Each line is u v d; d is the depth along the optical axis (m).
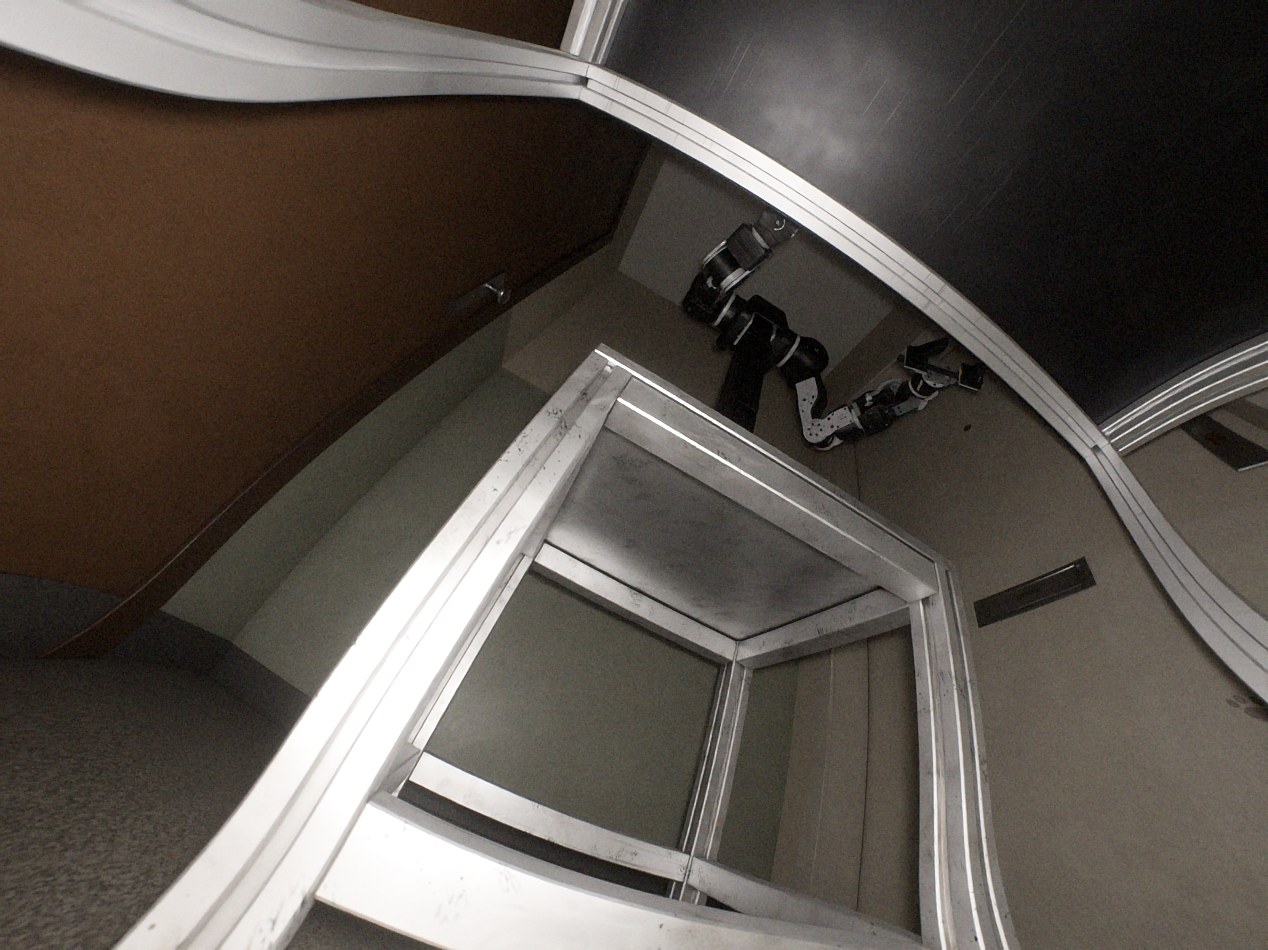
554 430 0.269
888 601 0.404
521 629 0.968
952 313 0.458
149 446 0.355
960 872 0.193
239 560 0.609
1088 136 0.304
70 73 0.209
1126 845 0.451
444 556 0.186
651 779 0.880
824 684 1.081
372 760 0.127
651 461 0.402
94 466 0.308
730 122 0.421
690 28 0.359
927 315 0.463
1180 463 0.610
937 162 0.377
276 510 0.664
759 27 0.341
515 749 0.806
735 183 0.469
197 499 0.458
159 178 0.256
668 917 0.133
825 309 2.075
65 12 0.102
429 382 1.013
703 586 0.546
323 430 0.676
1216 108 0.272
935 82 0.324
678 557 0.513
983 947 0.166
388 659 0.156
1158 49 0.262
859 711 1.045
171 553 0.442
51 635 0.337
